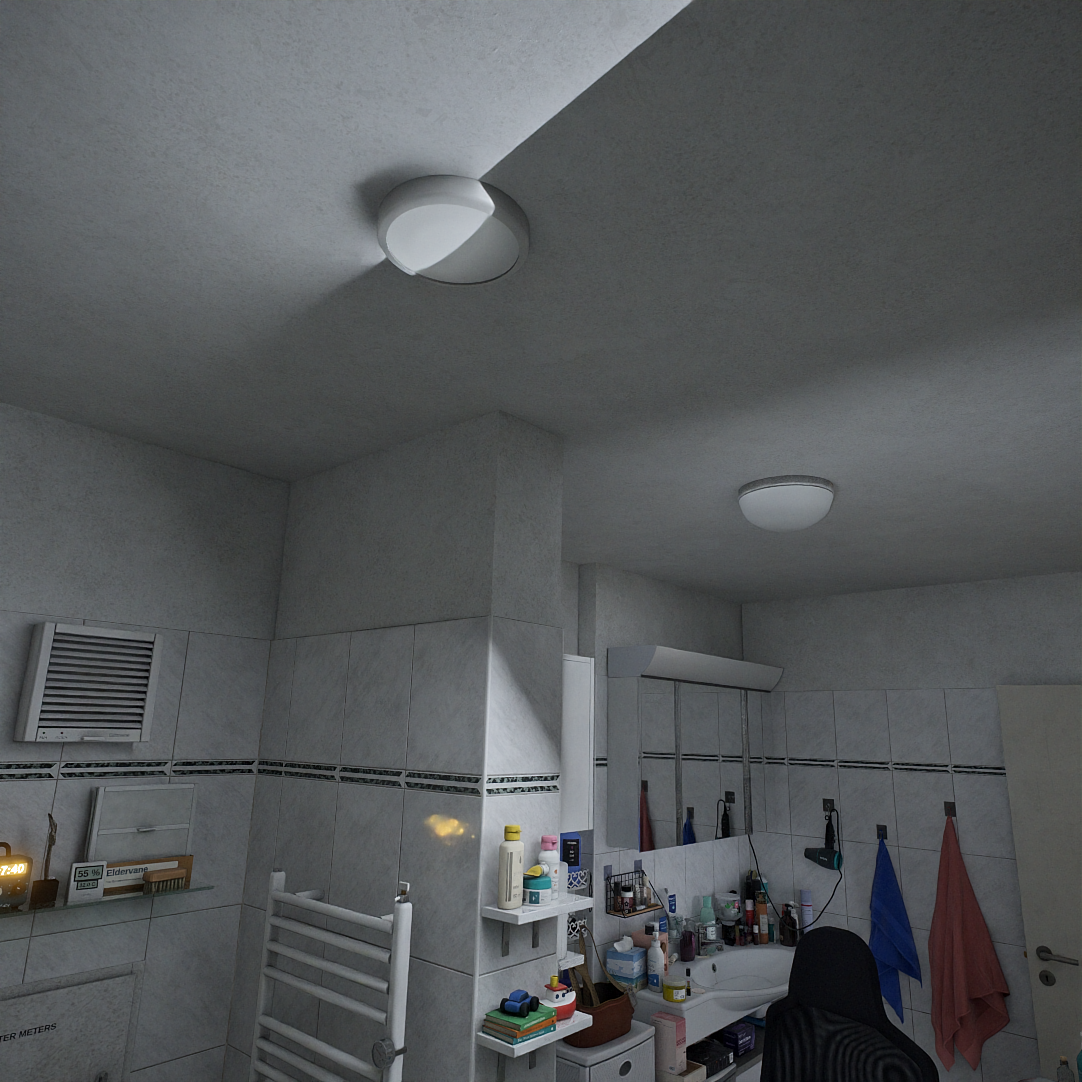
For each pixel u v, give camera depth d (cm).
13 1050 163.8
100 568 191.1
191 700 202.5
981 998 318.3
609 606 333.6
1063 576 329.1
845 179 102.1
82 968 176.3
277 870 183.4
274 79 88.6
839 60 84.4
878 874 347.3
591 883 300.5
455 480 182.4
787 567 332.3
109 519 194.2
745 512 227.7
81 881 168.8
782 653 404.0
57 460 187.2
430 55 84.9
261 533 224.8
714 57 84.3
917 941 338.1
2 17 81.9
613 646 331.8
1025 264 119.3
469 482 178.9
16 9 81.0
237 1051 194.2
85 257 123.3
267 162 101.5
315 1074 158.7
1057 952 292.7
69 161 102.4
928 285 125.2
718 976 332.5
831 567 330.2
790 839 382.2
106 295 134.0
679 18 79.9
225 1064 196.5
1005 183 102.2
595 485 229.2
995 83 86.9
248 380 165.4
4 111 94.4
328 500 217.6
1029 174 100.6
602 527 275.4
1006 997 313.9
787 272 122.5
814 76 86.4
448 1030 150.3
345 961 174.0
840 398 167.1
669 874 338.7
